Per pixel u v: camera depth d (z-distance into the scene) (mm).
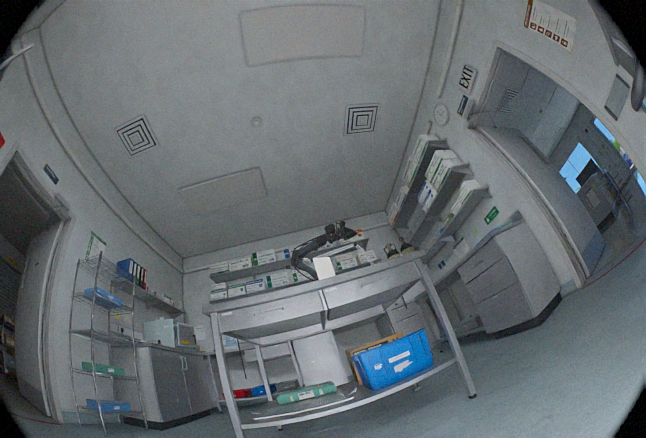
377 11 1493
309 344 2688
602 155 2569
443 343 3148
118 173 2117
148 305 2464
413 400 1148
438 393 1063
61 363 689
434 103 2357
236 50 1589
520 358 802
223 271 3665
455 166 2101
